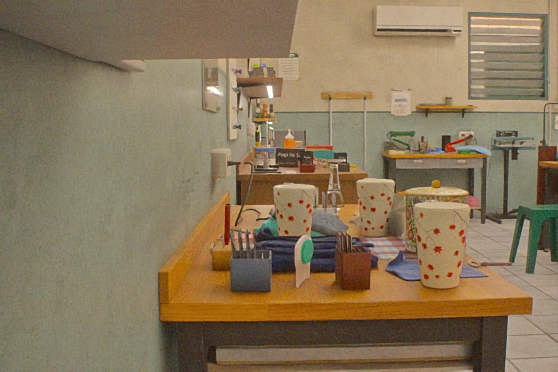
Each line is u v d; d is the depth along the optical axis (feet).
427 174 22.096
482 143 22.022
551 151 15.820
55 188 1.589
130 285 2.403
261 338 3.103
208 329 3.094
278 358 3.270
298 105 21.787
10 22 1.183
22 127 1.375
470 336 3.121
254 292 3.184
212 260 3.694
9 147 1.304
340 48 21.618
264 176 8.688
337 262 3.329
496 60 23.107
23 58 1.375
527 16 21.644
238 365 3.314
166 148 3.241
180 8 1.104
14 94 1.328
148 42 1.524
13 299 1.311
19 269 1.348
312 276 3.526
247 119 12.296
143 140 2.677
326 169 9.563
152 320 2.811
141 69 2.348
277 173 8.761
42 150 1.499
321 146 12.474
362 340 3.112
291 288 3.260
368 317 3.007
